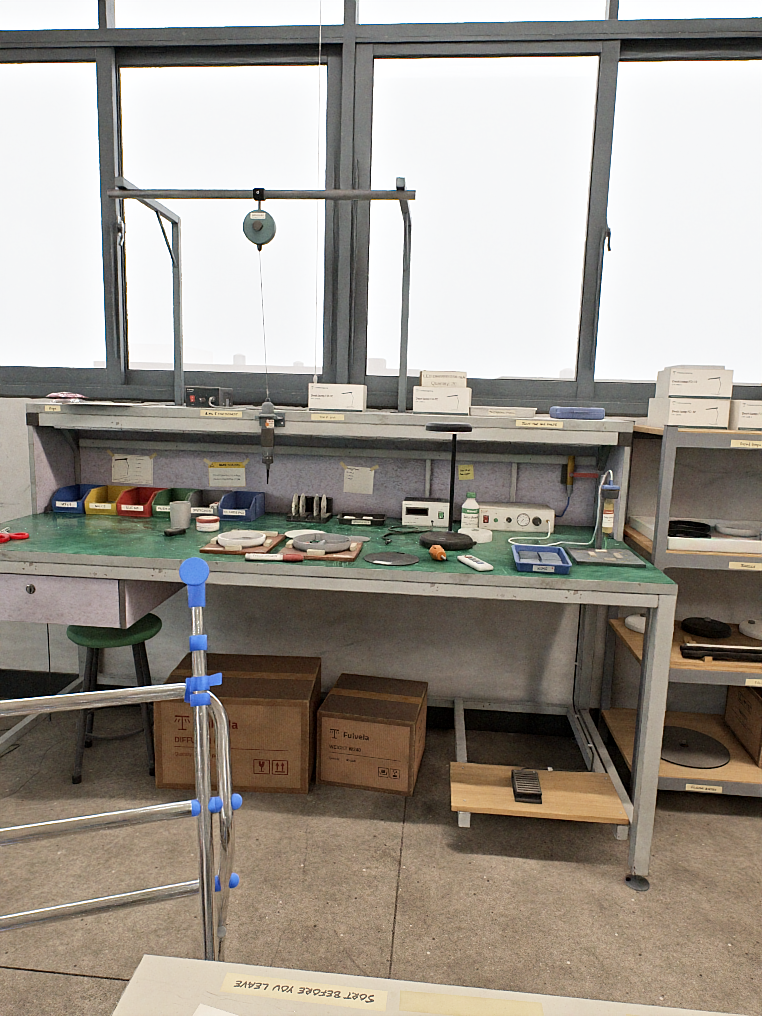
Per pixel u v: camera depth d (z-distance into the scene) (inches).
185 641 99.32
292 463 91.58
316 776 82.33
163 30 86.67
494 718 96.41
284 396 92.52
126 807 76.70
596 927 61.11
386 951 57.77
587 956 57.87
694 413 76.51
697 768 78.83
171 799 78.46
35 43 88.35
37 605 67.54
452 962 56.84
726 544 73.25
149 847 70.08
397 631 96.19
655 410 80.78
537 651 94.82
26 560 66.59
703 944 59.53
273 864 68.08
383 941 58.83
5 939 57.85
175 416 82.35
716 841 73.76
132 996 20.55
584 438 78.47
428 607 95.24
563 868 68.75
